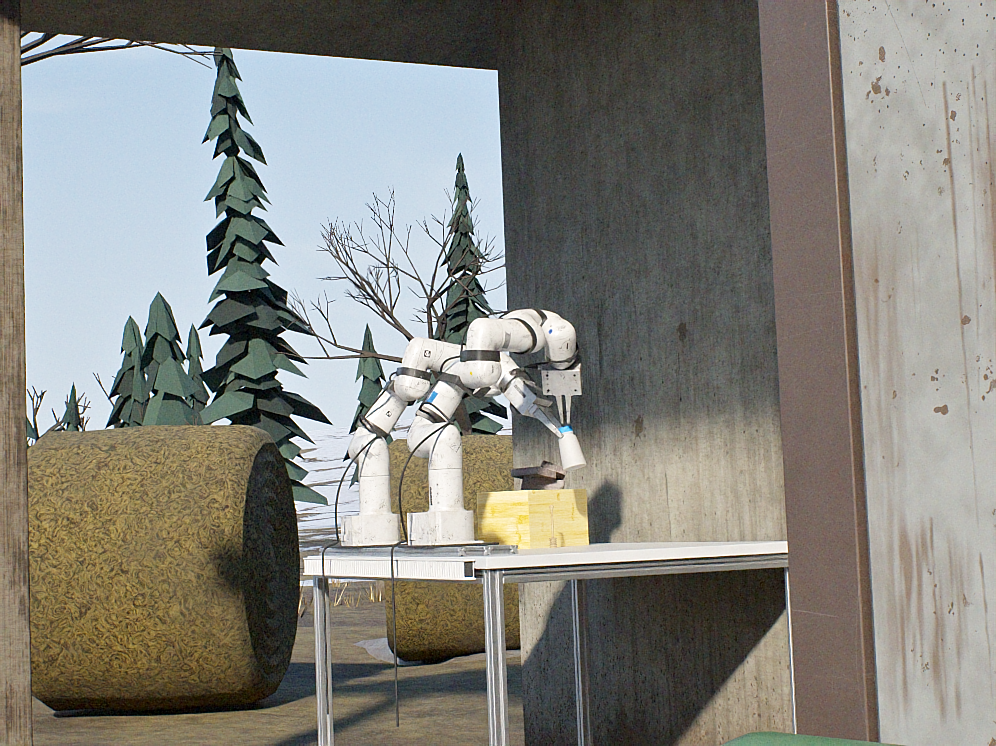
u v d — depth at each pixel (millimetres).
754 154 4336
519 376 4572
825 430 1256
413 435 4130
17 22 4836
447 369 4220
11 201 4783
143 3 5434
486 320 4153
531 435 5435
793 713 4037
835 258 1246
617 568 3846
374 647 11997
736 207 4408
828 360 1253
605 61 5016
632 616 4873
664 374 4722
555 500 4575
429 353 4507
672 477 4684
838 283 1243
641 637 4829
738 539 4398
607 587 5001
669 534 4697
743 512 4378
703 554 3929
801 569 1282
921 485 1169
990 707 1108
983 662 1114
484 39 5971
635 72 4863
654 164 4770
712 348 4508
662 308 4731
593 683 5075
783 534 4223
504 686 3689
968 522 1127
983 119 1115
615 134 4964
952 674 1141
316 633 4621
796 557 1288
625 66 4913
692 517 4593
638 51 4848
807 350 1276
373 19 5741
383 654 11582
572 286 5195
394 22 5779
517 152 5526
